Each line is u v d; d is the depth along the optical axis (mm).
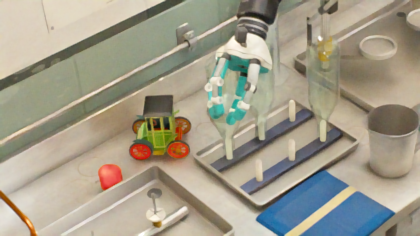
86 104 2322
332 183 2169
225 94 2387
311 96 2450
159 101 2255
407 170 2179
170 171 2260
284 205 2122
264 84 2507
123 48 2313
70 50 2206
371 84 2460
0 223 2163
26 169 2239
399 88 2438
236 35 1625
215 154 2289
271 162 2250
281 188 2176
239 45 1678
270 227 2076
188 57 2480
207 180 2225
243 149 2277
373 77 2483
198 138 2350
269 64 1700
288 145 2295
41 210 2187
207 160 2274
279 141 2309
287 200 2134
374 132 2104
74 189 2236
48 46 2158
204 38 2428
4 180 2209
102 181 2178
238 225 2099
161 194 2189
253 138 2307
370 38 2503
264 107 2429
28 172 2247
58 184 2255
